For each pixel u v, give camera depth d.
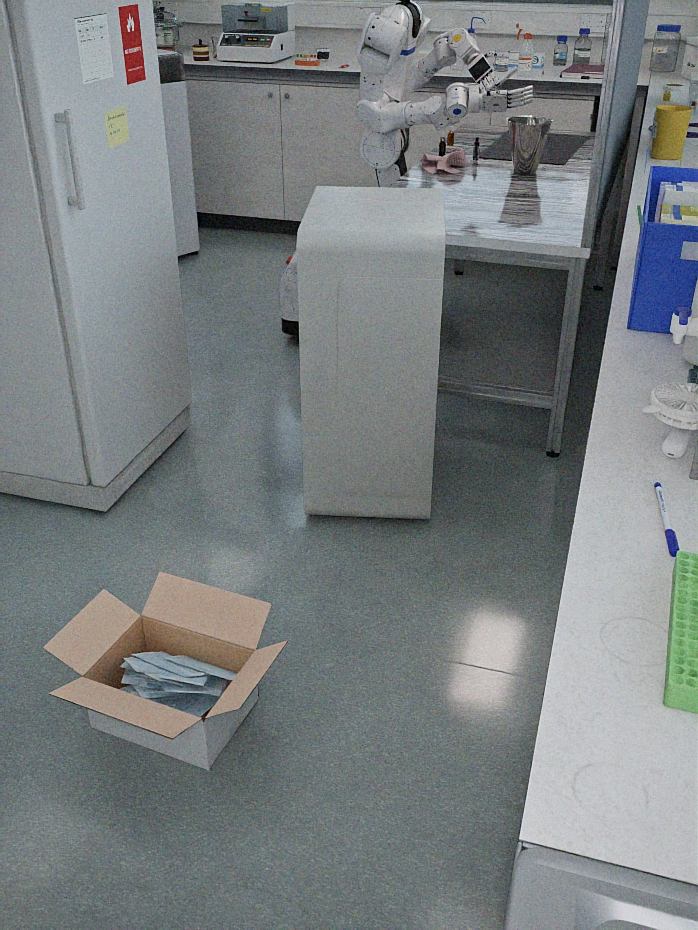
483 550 2.601
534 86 4.374
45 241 2.328
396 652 2.237
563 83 4.303
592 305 4.267
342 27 5.128
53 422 2.614
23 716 2.054
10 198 2.288
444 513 2.763
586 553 1.085
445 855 1.751
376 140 3.489
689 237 1.571
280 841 1.777
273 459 3.037
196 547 2.609
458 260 4.600
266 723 2.038
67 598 2.411
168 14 5.371
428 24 3.527
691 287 1.611
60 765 1.935
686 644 0.907
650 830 0.754
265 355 3.765
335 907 1.658
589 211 2.625
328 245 2.278
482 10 4.927
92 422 2.572
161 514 2.754
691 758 0.819
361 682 2.148
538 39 4.919
